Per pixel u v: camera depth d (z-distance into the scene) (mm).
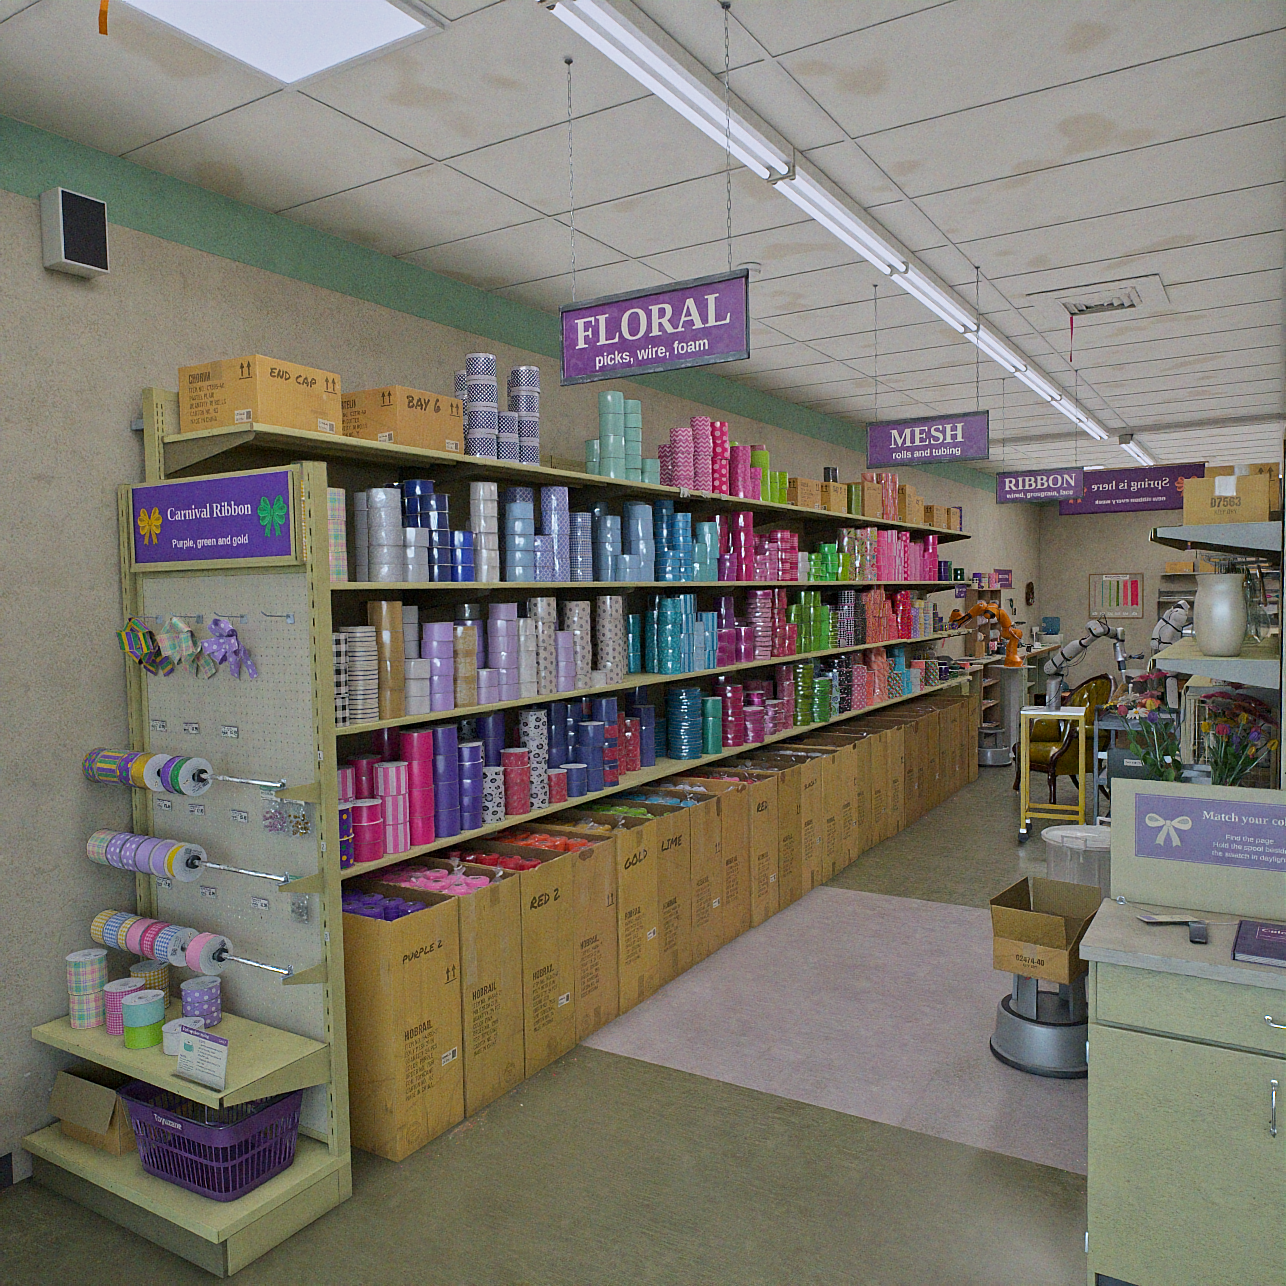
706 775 5727
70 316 3224
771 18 2618
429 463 4117
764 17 2613
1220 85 3017
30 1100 3150
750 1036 4041
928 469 11127
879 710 8503
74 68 2800
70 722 3240
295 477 2887
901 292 5075
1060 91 3035
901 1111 3441
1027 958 3674
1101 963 2432
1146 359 6697
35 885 3155
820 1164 3133
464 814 4004
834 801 6252
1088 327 5831
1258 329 5953
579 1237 2800
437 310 4624
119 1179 2874
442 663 3856
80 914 3275
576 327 2831
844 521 7712
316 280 4042
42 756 3168
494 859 4027
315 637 2891
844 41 2735
